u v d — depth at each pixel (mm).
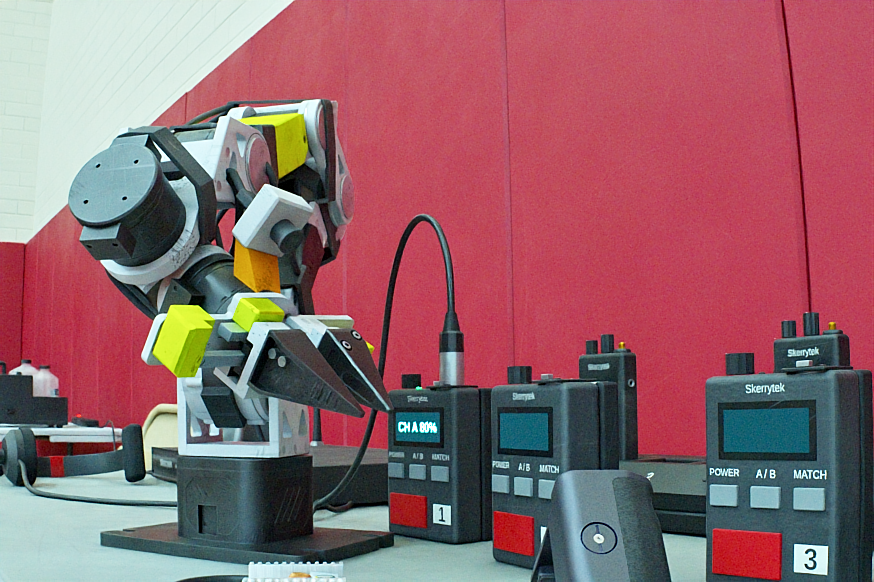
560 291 1554
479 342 1736
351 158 2199
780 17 1196
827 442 437
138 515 847
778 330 1180
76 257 4766
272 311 522
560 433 554
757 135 1223
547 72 1610
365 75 2167
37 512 832
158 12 3970
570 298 1532
